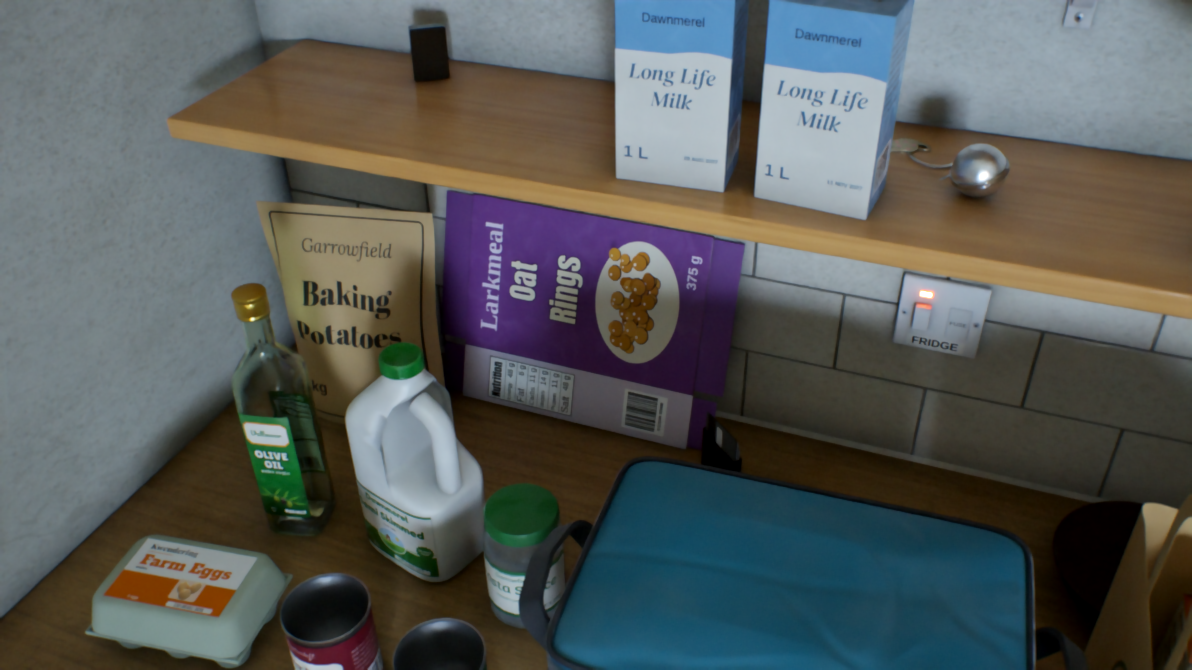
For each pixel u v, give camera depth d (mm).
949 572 747
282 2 1178
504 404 1279
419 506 992
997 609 722
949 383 1124
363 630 886
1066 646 729
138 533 1113
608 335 1203
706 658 691
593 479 1174
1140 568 752
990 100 955
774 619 713
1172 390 1036
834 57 779
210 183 1183
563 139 968
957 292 1052
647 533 783
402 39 1148
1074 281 771
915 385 1144
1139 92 905
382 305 1161
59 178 986
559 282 1206
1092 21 888
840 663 684
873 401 1173
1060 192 874
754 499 811
